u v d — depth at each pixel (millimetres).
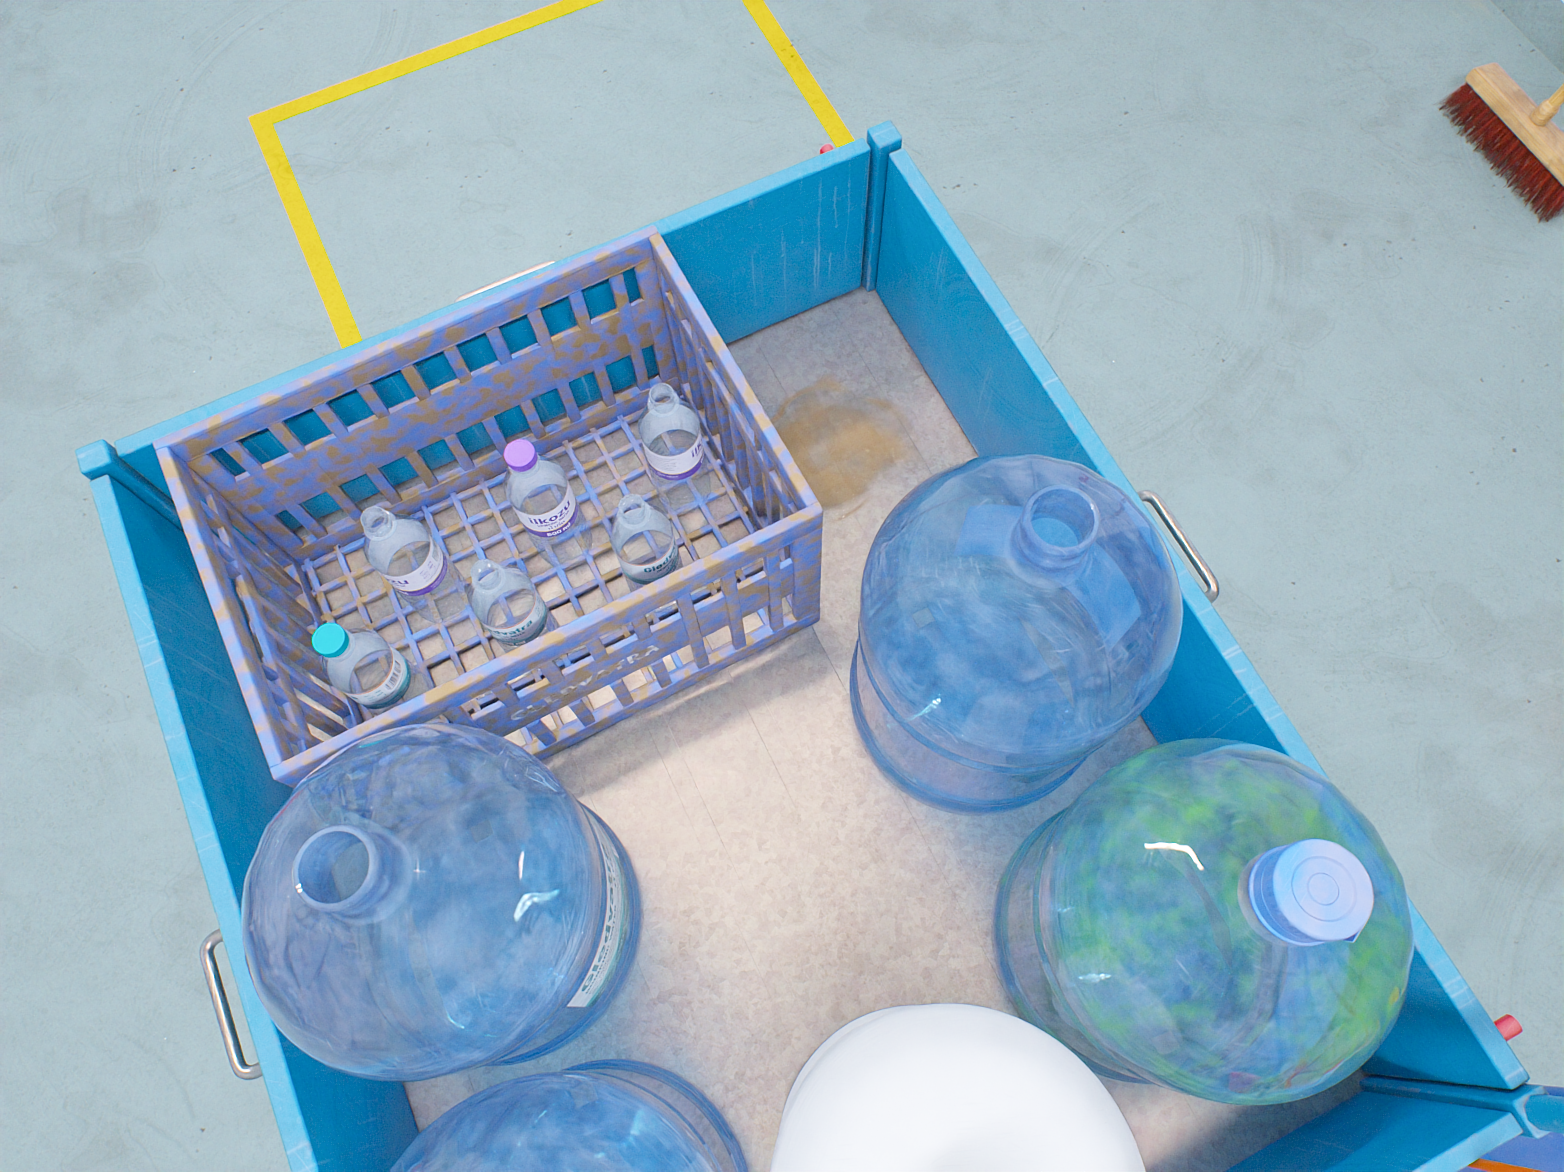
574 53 2328
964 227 2153
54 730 1828
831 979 1141
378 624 1275
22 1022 1668
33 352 2089
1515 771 1761
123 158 2250
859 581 1296
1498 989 1647
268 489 1163
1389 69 2274
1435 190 2164
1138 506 1050
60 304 2127
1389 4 2336
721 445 1288
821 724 1236
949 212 2166
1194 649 1042
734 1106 1100
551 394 1330
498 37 2347
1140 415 2000
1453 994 892
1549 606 1858
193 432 1040
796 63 2307
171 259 2160
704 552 1312
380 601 1298
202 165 2240
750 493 1294
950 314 1237
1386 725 1791
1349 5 2337
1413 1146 893
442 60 2328
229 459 1167
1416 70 2271
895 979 1139
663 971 1145
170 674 1013
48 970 1694
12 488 1988
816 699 1246
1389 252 2115
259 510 1185
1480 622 1850
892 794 1207
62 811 1780
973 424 1317
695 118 2261
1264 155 2202
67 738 1823
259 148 2253
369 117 2277
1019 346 1115
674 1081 1109
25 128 2283
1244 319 2068
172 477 1023
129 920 1718
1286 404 2002
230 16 2383
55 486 1988
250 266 2150
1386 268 2102
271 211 2196
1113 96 2261
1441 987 897
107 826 1770
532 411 1272
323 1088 935
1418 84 2258
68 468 2001
